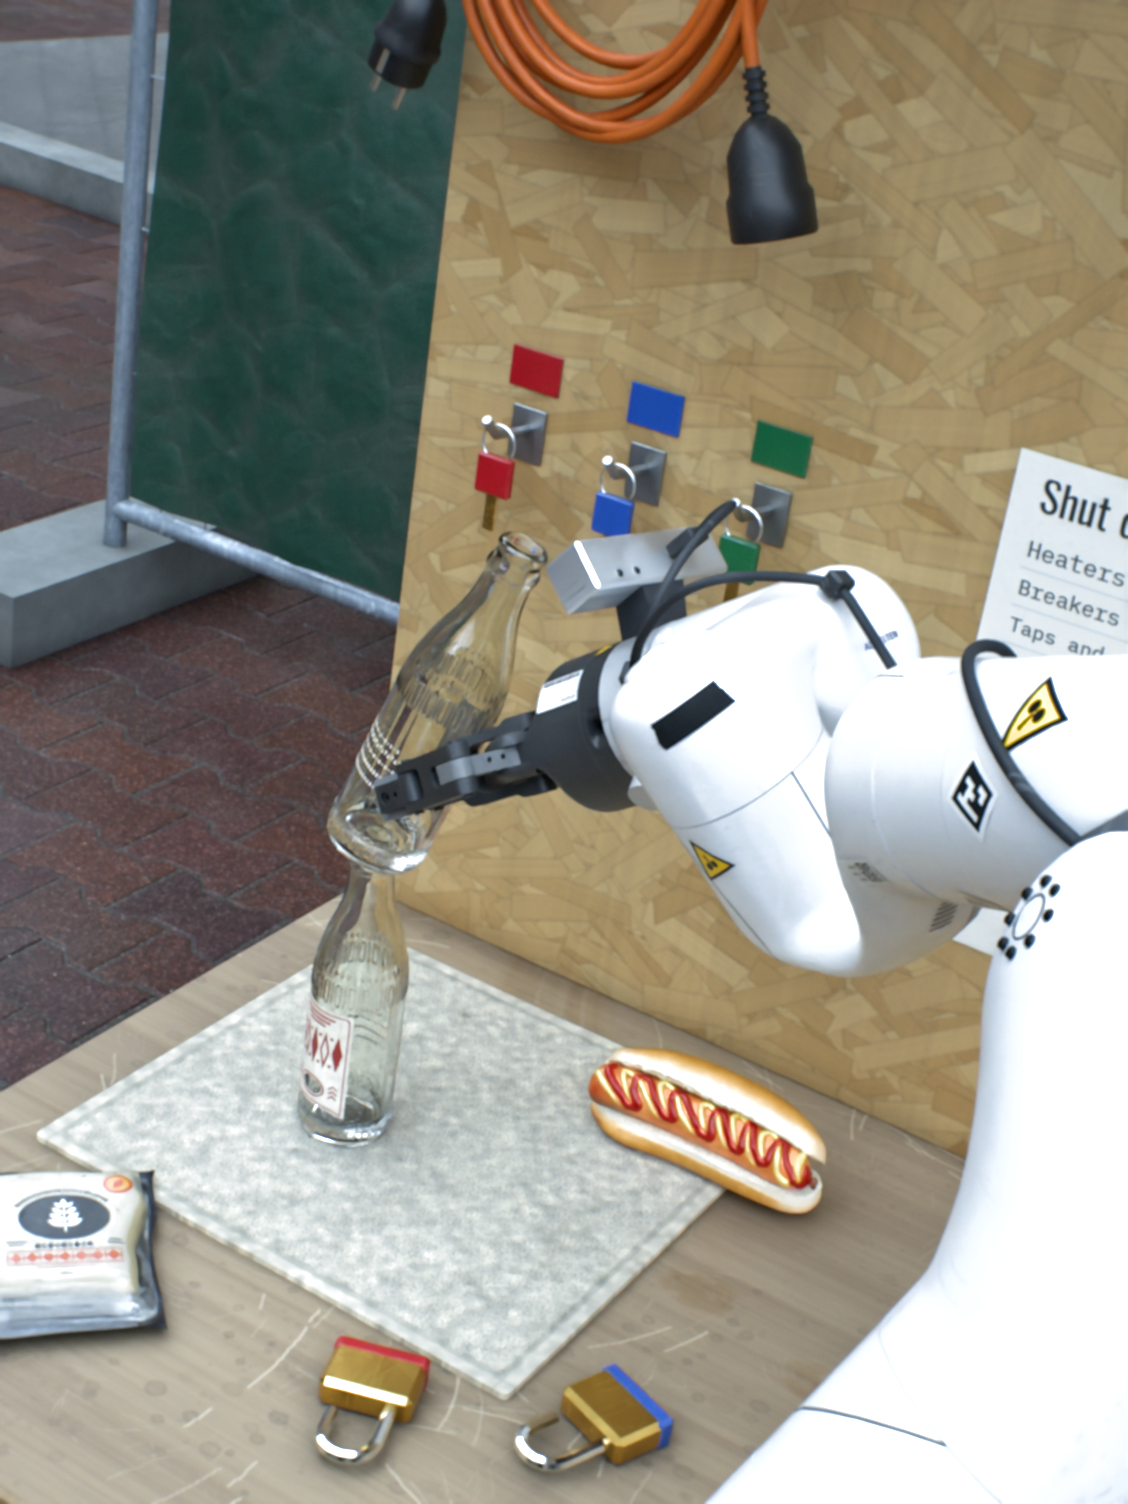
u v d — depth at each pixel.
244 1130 1.332
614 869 1.489
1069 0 1.166
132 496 4.007
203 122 3.696
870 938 0.843
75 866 3.326
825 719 0.957
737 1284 1.274
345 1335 1.192
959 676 0.752
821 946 0.907
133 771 3.615
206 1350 1.168
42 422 5.008
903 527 1.305
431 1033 1.450
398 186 3.500
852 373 1.293
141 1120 1.327
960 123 1.216
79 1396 1.126
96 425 5.039
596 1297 1.241
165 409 3.912
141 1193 1.243
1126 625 1.251
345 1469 1.107
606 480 1.402
